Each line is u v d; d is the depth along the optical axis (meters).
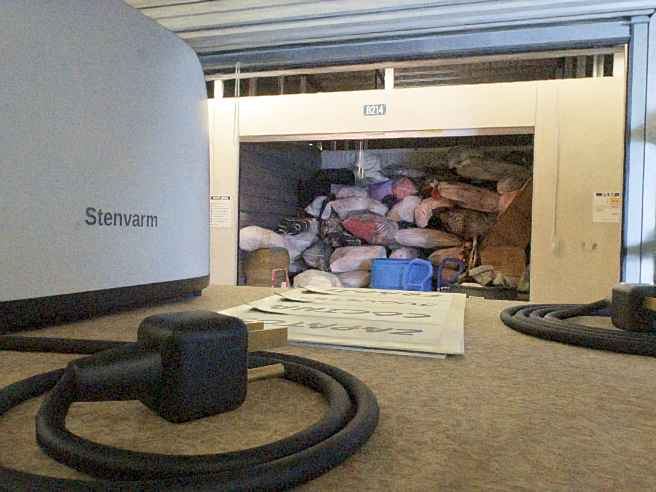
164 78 0.346
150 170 0.331
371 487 0.107
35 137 0.250
